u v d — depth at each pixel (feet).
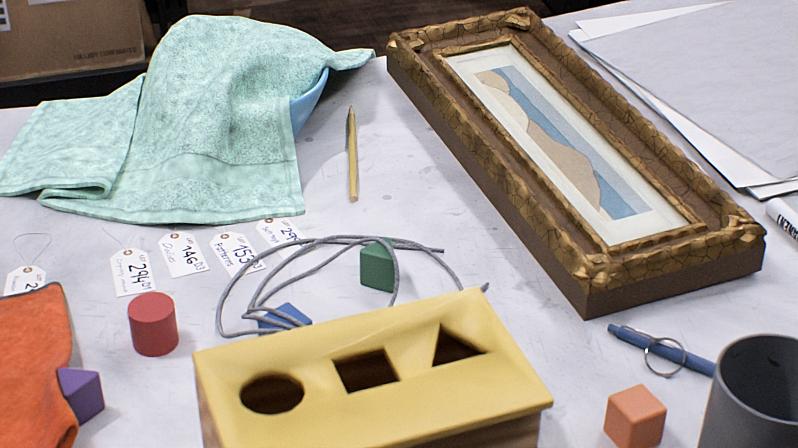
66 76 8.103
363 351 2.404
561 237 3.048
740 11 4.376
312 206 3.387
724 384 2.348
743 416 2.308
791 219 3.280
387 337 2.425
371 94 3.901
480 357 2.381
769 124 3.719
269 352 2.384
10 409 2.680
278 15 9.770
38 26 7.940
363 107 3.833
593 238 3.099
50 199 3.366
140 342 2.851
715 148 3.614
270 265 3.167
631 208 3.251
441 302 2.517
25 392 2.725
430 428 2.222
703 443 2.467
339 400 2.278
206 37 3.657
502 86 3.784
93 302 3.034
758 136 3.660
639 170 3.357
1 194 3.398
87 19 8.017
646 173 3.340
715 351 2.915
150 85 3.597
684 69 4.006
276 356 2.375
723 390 2.341
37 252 3.199
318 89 3.529
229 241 3.247
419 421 2.236
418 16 9.787
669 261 3.006
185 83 3.510
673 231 3.123
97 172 3.403
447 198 3.428
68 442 2.568
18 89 8.024
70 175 3.385
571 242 3.029
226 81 3.416
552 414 2.735
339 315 3.007
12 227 3.288
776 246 3.263
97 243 3.234
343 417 2.242
